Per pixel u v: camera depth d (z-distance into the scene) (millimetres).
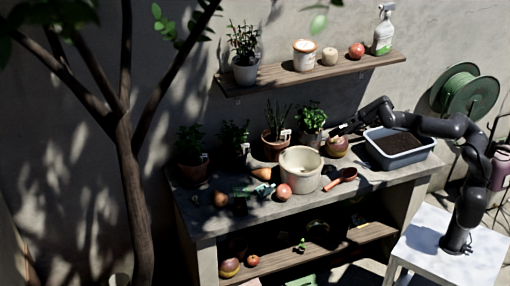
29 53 2033
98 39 2103
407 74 2889
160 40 2207
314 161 2523
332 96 2778
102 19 2059
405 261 2347
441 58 2913
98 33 2088
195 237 2267
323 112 2604
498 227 3435
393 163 2556
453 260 2341
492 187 3387
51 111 2218
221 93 2494
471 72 3002
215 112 2549
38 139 2276
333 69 2450
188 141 2395
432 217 2553
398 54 2570
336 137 2635
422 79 2959
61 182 2460
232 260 2653
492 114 3412
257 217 2345
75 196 2541
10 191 2384
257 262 2721
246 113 2627
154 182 2676
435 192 3700
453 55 2935
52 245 2677
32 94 2140
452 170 3635
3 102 2114
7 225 2312
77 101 2235
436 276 2283
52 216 2563
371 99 2903
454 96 2816
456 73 2959
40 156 2332
